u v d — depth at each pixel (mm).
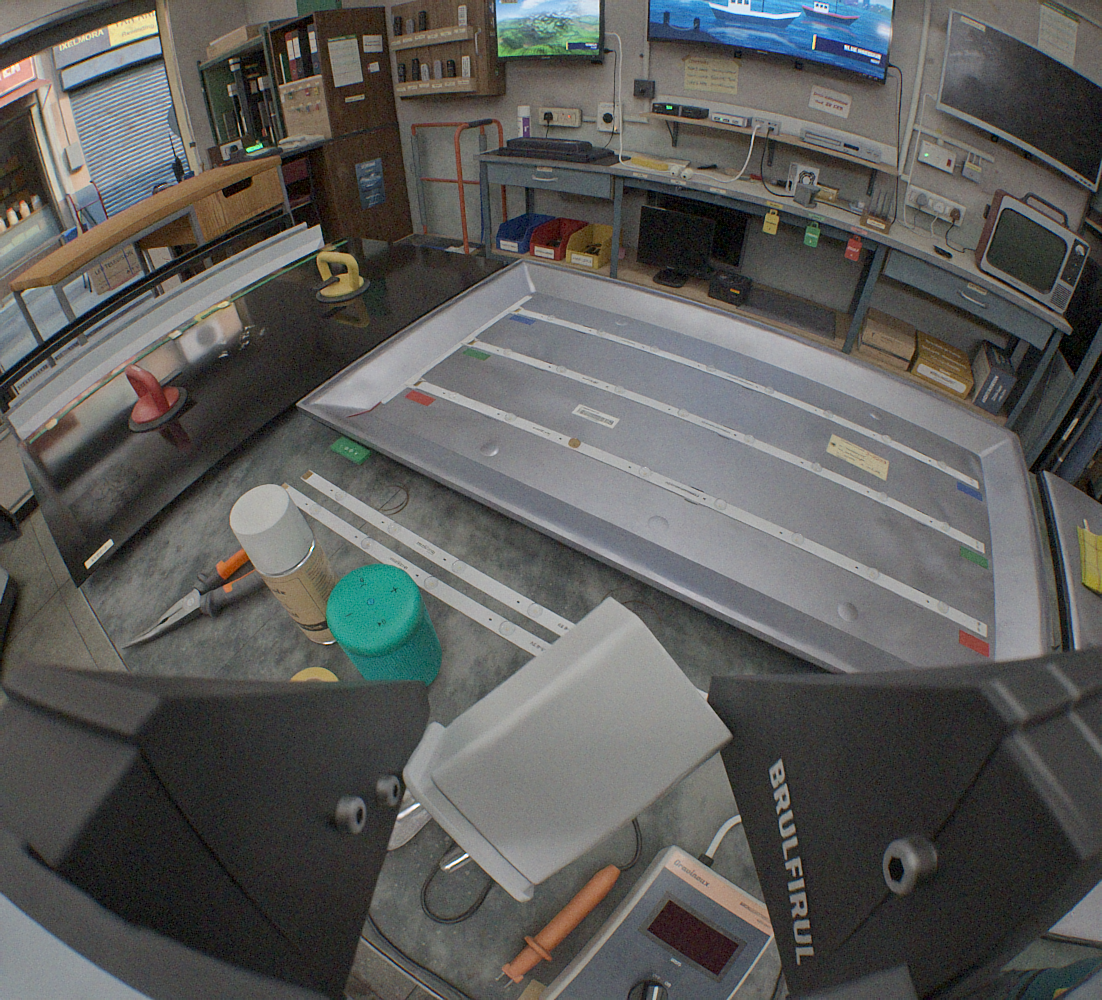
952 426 606
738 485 550
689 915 257
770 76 1456
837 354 696
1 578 1236
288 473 615
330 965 53
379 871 79
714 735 94
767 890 67
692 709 94
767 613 413
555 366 714
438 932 288
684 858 285
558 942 273
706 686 417
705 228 1823
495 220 2710
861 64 1133
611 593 487
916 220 1499
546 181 1940
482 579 500
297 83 2071
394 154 2638
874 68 1114
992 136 1052
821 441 600
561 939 274
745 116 1602
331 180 2377
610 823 92
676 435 609
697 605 418
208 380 733
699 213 1952
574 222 2357
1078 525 469
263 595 490
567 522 486
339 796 68
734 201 1592
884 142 1375
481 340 774
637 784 93
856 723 50
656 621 464
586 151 1813
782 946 56
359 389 667
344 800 68
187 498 591
